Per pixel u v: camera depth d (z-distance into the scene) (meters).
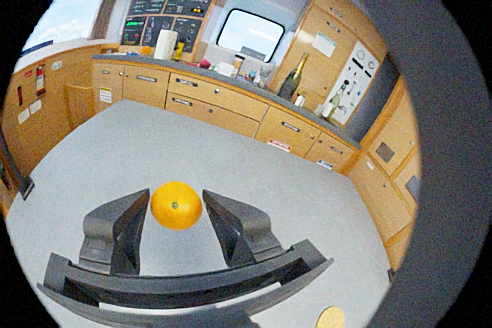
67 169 0.161
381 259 0.323
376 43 0.591
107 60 0.497
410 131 0.503
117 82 0.615
